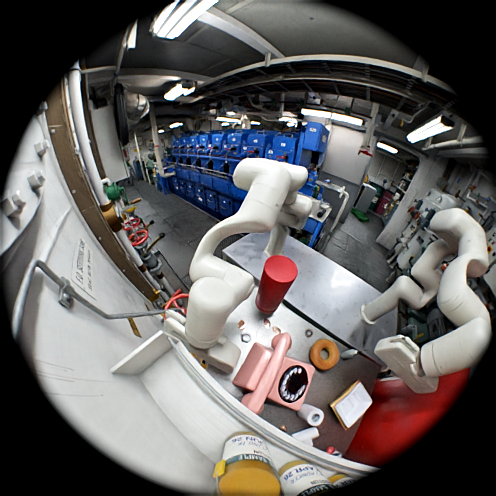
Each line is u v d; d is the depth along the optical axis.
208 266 0.258
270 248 0.802
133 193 3.372
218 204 2.287
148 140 4.210
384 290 1.513
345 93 0.716
